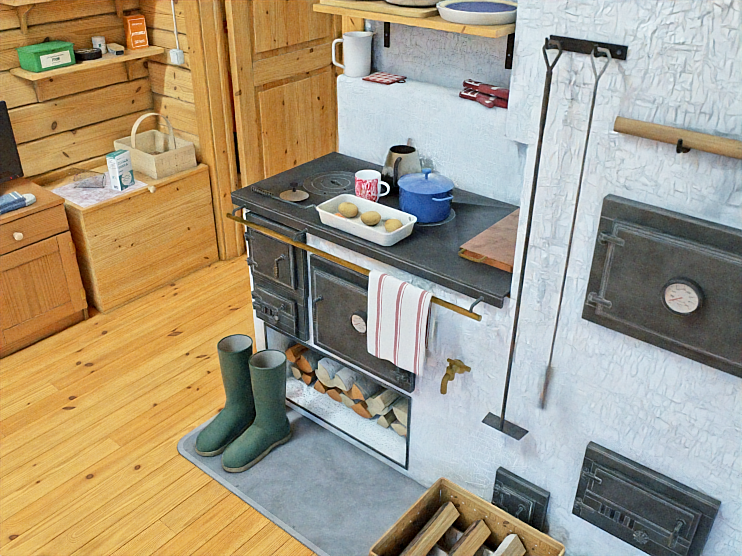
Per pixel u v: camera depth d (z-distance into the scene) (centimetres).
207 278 358.8
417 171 236.2
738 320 140.0
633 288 152.3
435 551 205.5
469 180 237.9
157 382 285.3
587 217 158.7
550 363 175.2
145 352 303.1
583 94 147.8
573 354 176.0
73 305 314.6
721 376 152.8
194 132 349.8
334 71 390.8
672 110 137.4
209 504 230.0
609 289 156.2
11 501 230.2
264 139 362.4
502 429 194.2
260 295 247.1
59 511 226.8
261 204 229.9
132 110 354.7
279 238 220.7
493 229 208.3
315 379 277.3
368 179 224.3
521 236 172.2
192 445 253.2
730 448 158.2
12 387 281.8
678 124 137.7
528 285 176.8
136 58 334.7
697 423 161.1
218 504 230.0
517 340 186.2
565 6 142.9
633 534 176.3
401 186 216.6
